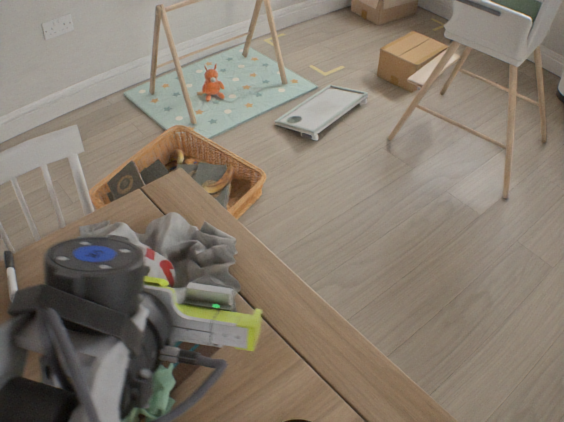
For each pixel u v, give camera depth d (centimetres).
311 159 229.5
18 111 235.4
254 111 251.5
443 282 183.9
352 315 174.2
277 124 244.9
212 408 73.6
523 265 189.3
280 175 222.0
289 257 191.2
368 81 275.4
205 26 281.7
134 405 33.0
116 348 28.2
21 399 26.2
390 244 196.1
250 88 265.6
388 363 79.0
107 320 28.3
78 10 227.6
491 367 159.8
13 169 103.8
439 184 219.8
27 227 199.2
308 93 265.9
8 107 231.4
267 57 288.6
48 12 218.1
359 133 243.2
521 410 148.7
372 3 315.4
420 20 332.4
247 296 87.6
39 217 203.1
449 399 152.5
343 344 81.4
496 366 160.0
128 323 29.1
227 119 246.7
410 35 279.7
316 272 186.6
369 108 257.7
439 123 250.6
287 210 207.7
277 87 266.5
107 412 27.8
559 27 276.1
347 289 181.6
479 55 302.0
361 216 206.0
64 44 233.1
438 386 155.7
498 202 212.9
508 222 204.9
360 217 205.7
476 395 153.1
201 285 44.7
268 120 249.0
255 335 41.3
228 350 80.4
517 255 192.7
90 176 220.4
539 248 195.2
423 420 72.3
